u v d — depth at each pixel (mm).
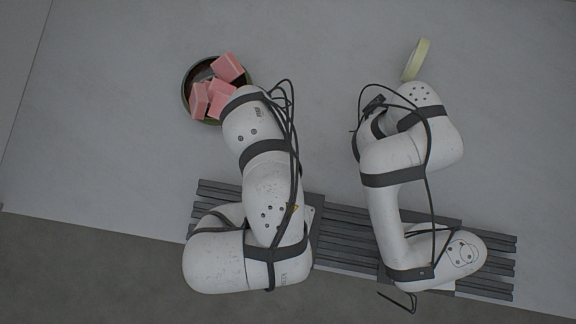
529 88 1129
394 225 701
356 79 1138
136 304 1741
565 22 1165
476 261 728
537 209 1067
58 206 1079
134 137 1112
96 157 1103
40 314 1737
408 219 1019
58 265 1774
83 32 1172
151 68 1150
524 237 1054
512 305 1023
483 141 1102
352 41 1160
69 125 1120
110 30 1172
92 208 1077
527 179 1082
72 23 1177
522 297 1027
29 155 1105
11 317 1736
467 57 1148
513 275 998
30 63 1146
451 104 1122
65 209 1077
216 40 1164
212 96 1050
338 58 1151
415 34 1162
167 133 1114
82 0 1190
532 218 1063
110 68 1150
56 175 1094
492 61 1145
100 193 1084
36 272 1770
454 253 727
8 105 1092
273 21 1174
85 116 1125
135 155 1103
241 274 541
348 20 1172
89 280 1761
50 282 1761
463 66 1143
